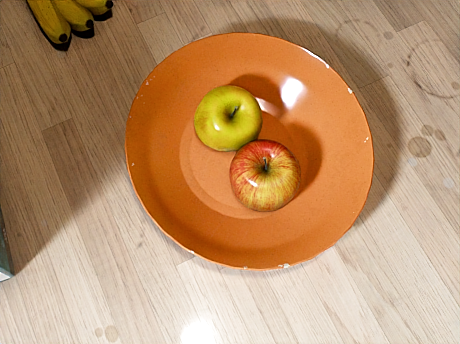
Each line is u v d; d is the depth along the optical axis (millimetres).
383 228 720
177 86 785
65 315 707
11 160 796
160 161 751
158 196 718
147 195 708
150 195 711
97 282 721
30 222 758
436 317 674
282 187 678
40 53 862
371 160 696
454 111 775
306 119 767
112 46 858
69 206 763
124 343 689
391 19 840
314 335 677
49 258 737
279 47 775
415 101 785
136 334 692
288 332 680
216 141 725
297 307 691
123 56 849
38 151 798
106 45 859
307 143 761
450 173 742
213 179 755
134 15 877
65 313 708
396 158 755
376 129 773
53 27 821
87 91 830
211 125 718
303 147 761
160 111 773
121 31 867
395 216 725
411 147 760
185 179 755
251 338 681
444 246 706
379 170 750
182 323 693
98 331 697
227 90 731
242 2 871
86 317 705
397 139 766
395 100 788
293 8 860
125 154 723
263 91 792
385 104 787
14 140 808
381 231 719
